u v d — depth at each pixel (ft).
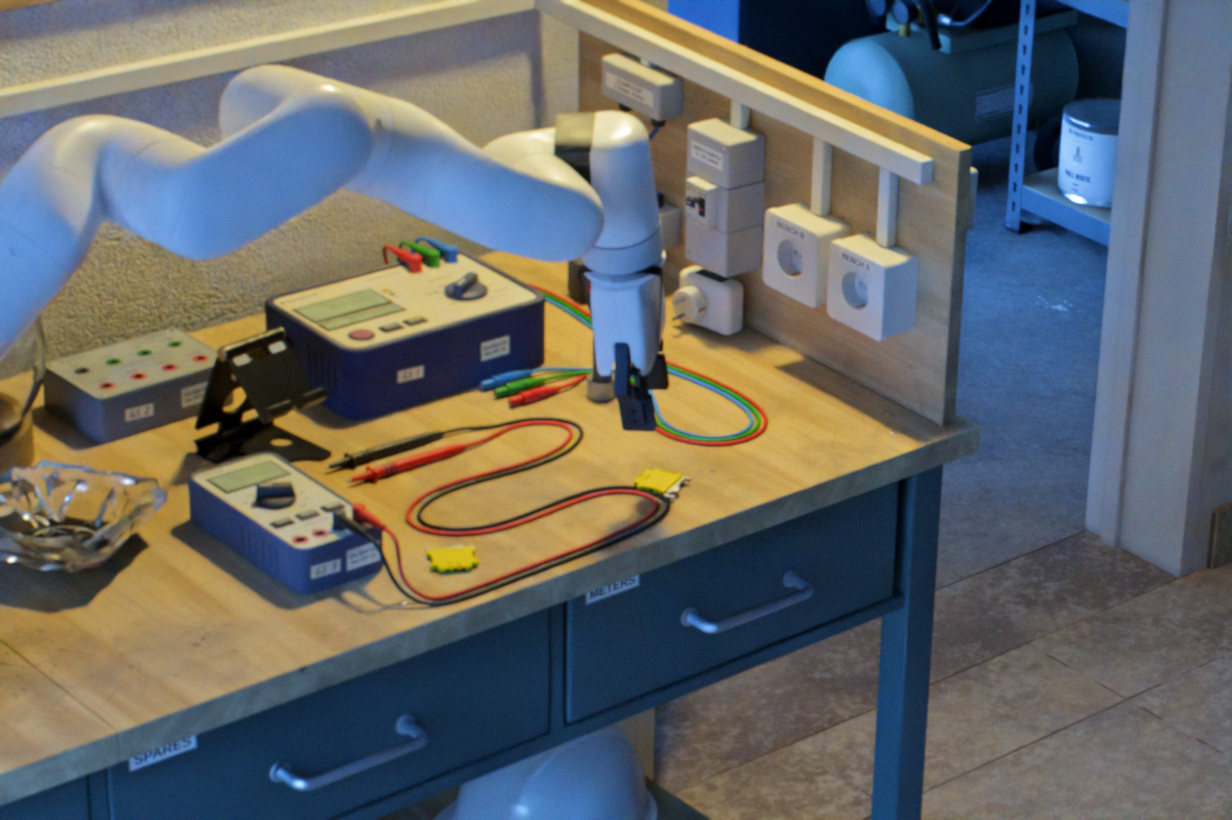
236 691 8.664
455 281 10.594
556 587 9.409
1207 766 14.149
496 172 8.706
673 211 11.180
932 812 13.608
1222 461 15.618
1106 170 19.091
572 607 9.646
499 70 11.439
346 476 9.839
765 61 10.689
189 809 8.838
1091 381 17.714
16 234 7.939
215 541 9.394
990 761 14.030
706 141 10.727
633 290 9.327
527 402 10.397
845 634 14.916
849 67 19.457
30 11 9.988
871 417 10.555
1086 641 15.065
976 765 13.981
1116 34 20.585
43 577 9.113
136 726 8.459
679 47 10.932
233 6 10.525
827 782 13.745
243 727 8.873
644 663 9.968
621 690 9.936
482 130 11.483
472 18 11.200
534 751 9.752
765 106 10.636
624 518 9.757
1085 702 14.554
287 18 10.697
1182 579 15.711
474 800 11.741
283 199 8.165
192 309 10.845
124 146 8.183
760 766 13.812
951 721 14.297
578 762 11.780
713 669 10.224
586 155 9.057
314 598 9.146
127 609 8.994
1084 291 18.850
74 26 10.121
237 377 9.682
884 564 10.647
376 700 9.200
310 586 9.147
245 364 9.718
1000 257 19.202
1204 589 15.638
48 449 9.821
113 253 10.534
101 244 10.488
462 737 9.506
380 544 9.285
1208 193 14.852
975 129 19.861
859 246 10.418
